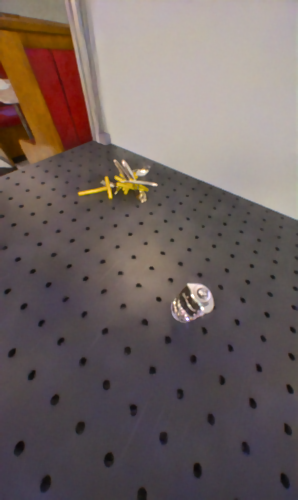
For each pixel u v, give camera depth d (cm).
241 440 20.5
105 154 62.1
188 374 24.0
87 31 45.1
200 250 38.3
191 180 56.7
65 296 29.1
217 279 34.0
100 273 32.3
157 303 29.8
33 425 19.6
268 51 31.4
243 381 24.1
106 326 26.7
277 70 32.3
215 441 20.2
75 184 49.0
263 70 33.3
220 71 36.8
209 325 28.4
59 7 142.9
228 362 25.3
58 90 96.9
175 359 24.9
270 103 35.9
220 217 46.2
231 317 29.6
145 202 47.0
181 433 20.3
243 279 34.6
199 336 27.2
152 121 52.9
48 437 19.1
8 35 72.3
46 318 26.6
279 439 20.8
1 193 43.5
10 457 18.0
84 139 125.3
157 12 35.9
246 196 52.6
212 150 48.9
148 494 17.4
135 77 47.0
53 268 32.0
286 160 41.0
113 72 49.3
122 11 39.0
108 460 19.3
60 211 41.8
